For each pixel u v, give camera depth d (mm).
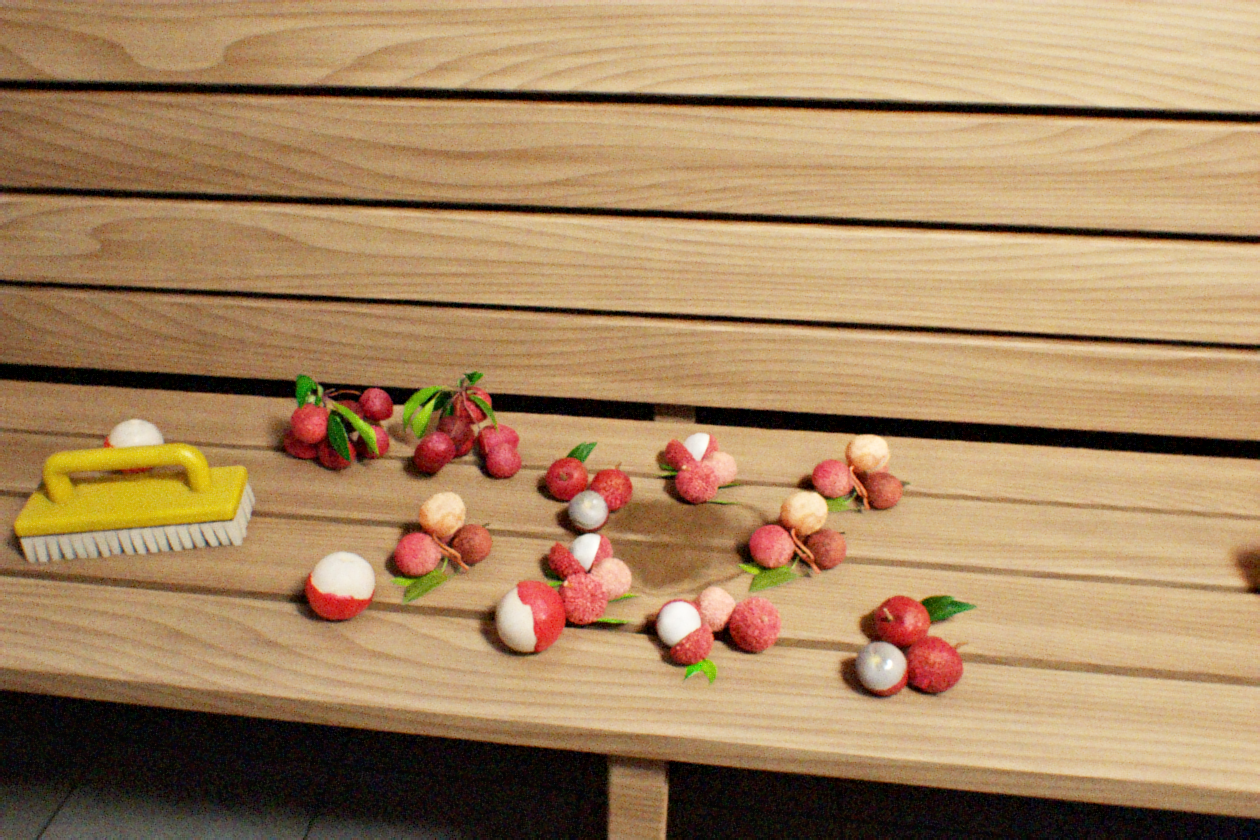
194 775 1098
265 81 799
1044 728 598
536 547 757
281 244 882
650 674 639
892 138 758
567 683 633
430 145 811
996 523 782
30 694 1204
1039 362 847
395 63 777
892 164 769
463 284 880
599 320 884
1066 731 595
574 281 863
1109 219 770
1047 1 691
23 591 713
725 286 847
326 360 946
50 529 724
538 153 803
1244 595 704
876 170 774
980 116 747
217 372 971
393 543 762
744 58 740
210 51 791
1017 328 832
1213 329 809
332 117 809
